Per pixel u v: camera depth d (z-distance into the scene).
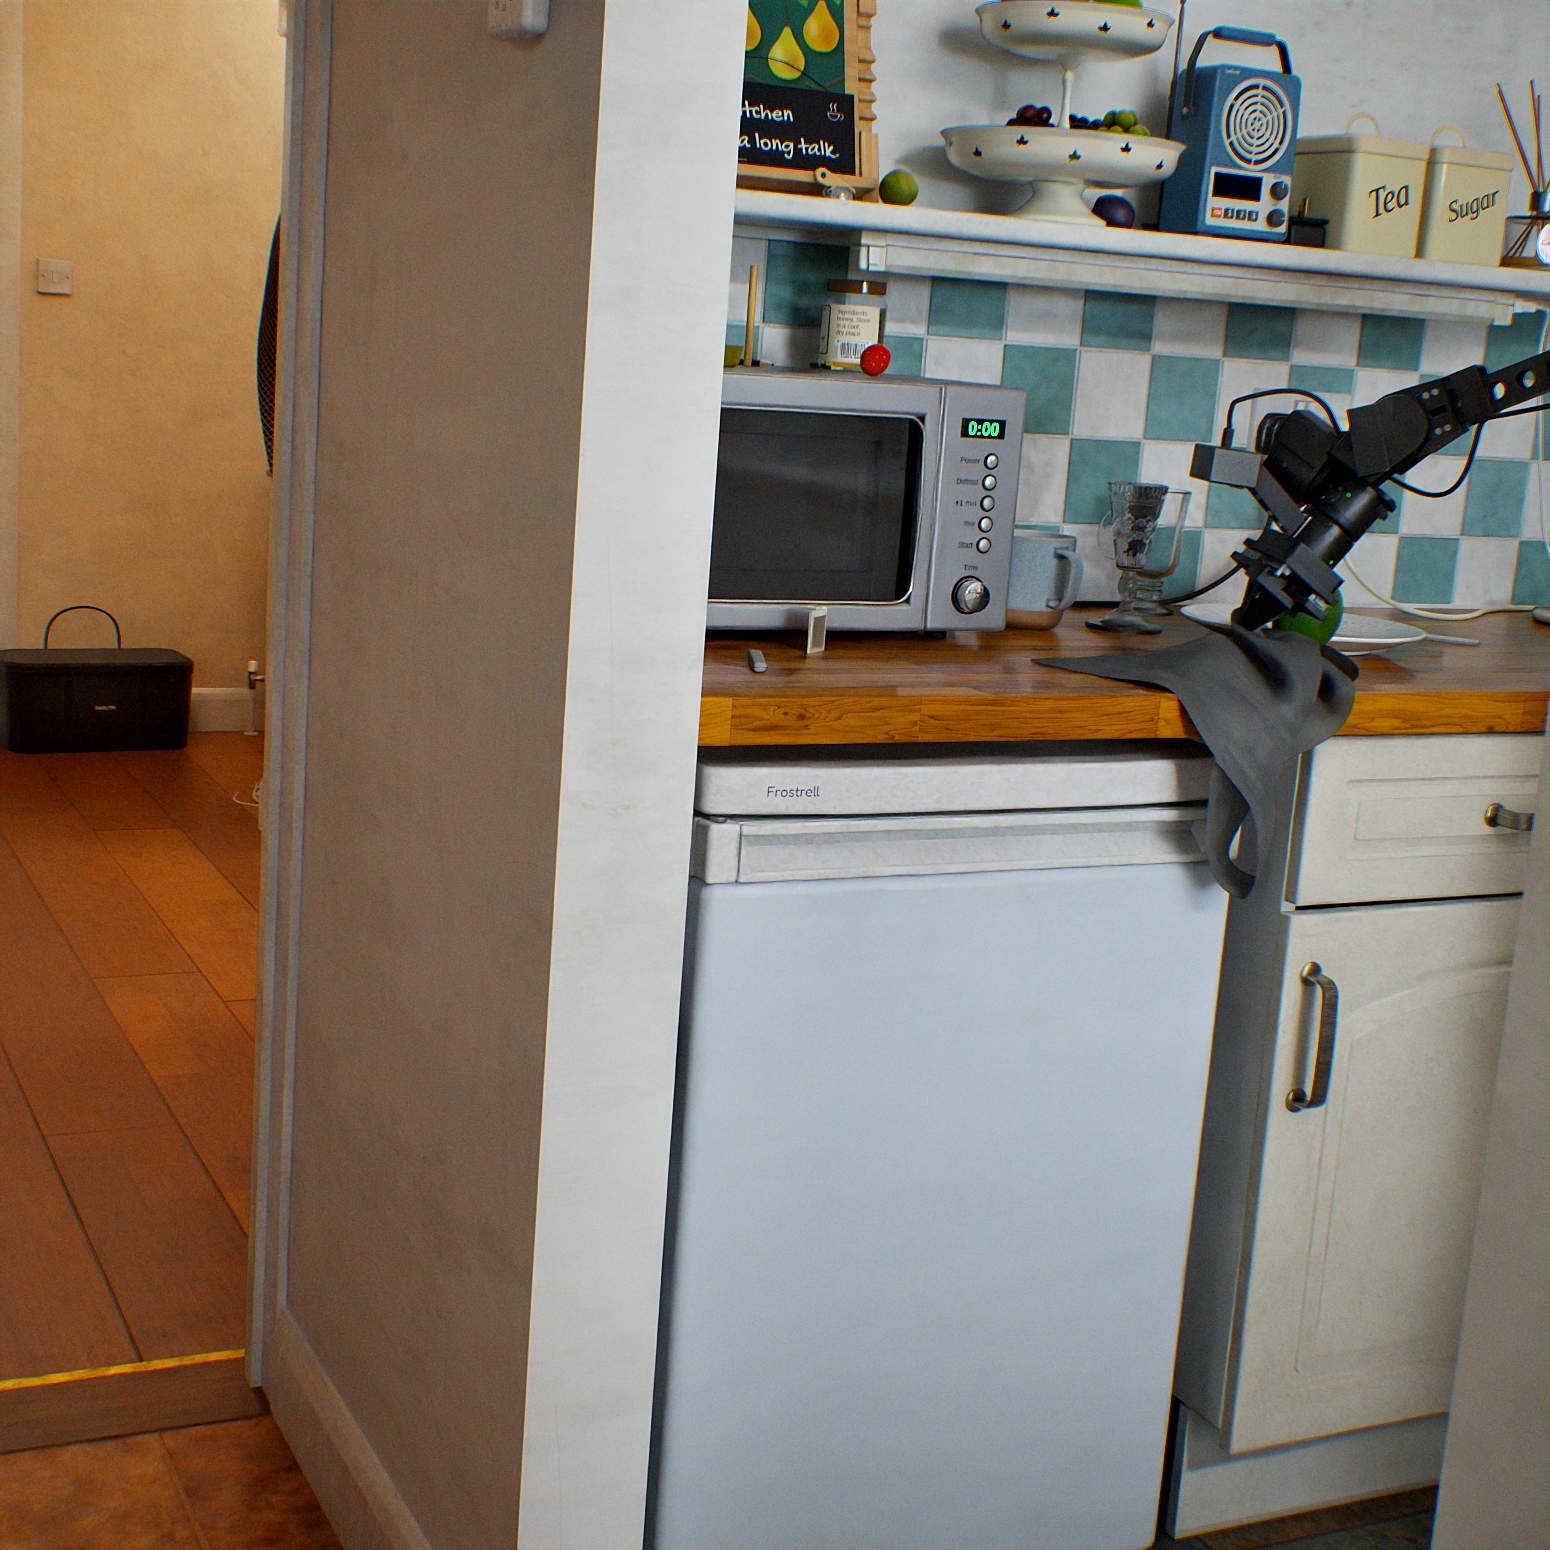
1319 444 2.075
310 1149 2.355
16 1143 3.176
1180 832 2.110
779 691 1.868
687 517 1.684
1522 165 2.850
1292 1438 2.289
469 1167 1.891
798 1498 2.041
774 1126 1.949
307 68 2.242
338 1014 2.248
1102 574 2.691
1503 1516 0.830
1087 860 2.037
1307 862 2.144
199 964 4.075
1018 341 2.577
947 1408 2.094
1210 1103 2.271
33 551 5.928
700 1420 1.978
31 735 5.742
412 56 1.975
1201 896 2.102
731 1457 2.000
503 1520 1.830
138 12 5.772
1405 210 2.592
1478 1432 0.841
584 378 1.627
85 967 4.011
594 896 1.714
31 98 5.703
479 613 1.842
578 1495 1.816
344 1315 2.248
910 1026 1.989
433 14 1.920
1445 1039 2.269
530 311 1.722
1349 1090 2.227
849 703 1.869
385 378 2.065
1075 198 2.392
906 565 2.205
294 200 2.274
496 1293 1.835
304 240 2.264
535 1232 1.750
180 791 5.452
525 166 1.726
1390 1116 2.258
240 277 6.016
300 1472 2.347
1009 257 2.371
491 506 1.811
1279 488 2.076
